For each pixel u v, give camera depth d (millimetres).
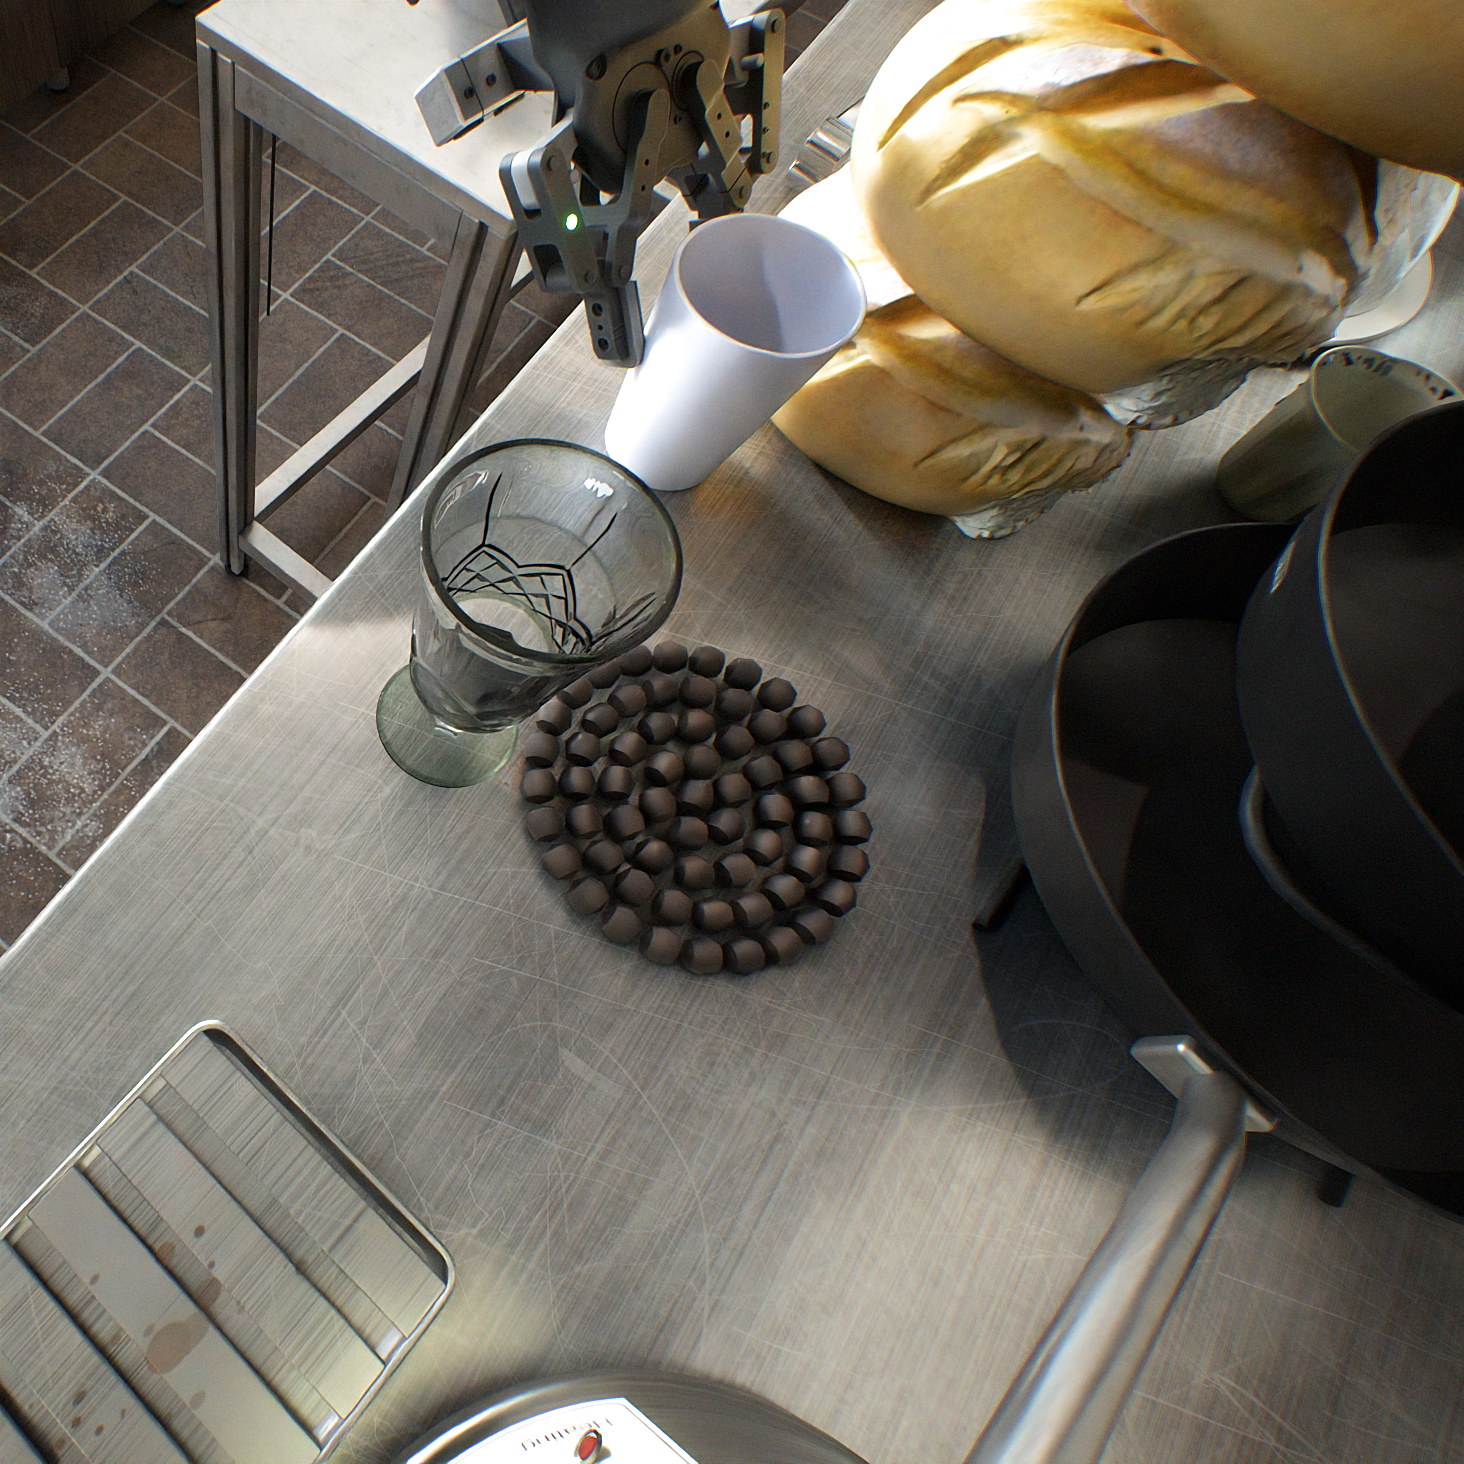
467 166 642
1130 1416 316
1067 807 325
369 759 395
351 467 1543
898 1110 350
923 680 420
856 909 379
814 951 372
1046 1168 345
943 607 435
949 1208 338
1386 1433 317
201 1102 330
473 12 699
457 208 652
